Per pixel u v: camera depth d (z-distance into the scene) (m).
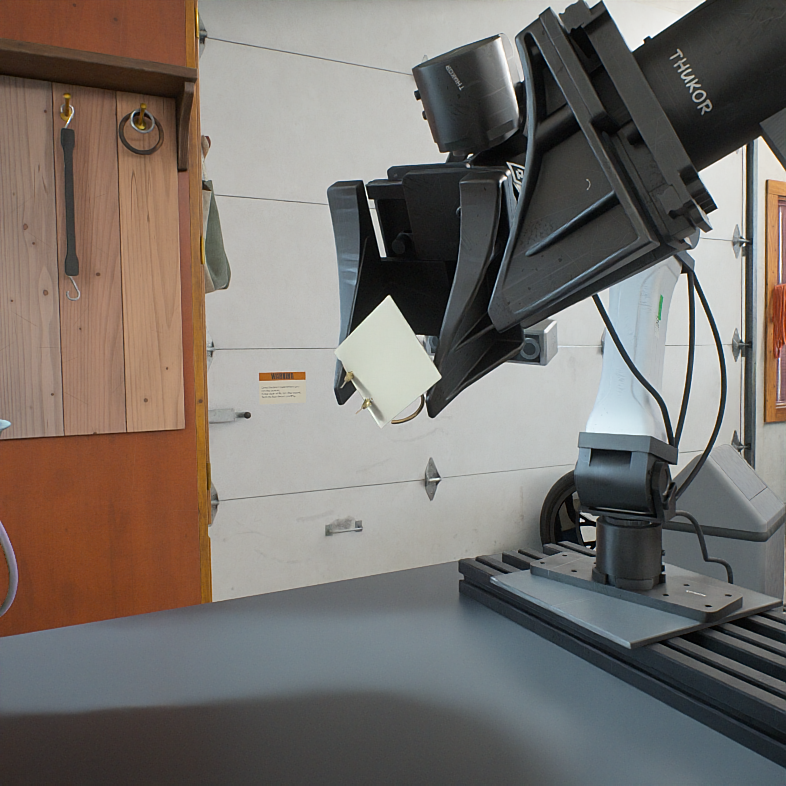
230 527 2.807
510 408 3.390
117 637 0.702
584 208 0.287
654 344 0.667
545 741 0.501
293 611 0.769
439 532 3.240
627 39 3.633
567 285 0.289
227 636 0.702
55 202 1.398
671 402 3.871
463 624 0.724
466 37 3.204
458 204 0.370
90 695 0.580
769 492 2.315
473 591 0.792
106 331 1.437
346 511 3.029
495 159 0.443
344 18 2.939
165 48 1.479
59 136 1.385
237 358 2.794
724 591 0.646
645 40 0.277
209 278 1.775
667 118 0.265
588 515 3.635
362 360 0.371
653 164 0.278
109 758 0.487
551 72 0.269
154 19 1.467
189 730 0.523
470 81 0.409
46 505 1.412
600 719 0.530
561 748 0.491
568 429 3.554
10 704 0.565
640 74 0.258
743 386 4.204
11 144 1.348
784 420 4.377
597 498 0.659
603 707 0.548
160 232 1.476
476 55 0.403
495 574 0.760
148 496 1.499
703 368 3.973
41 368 1.386
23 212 1.361
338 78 2.937
